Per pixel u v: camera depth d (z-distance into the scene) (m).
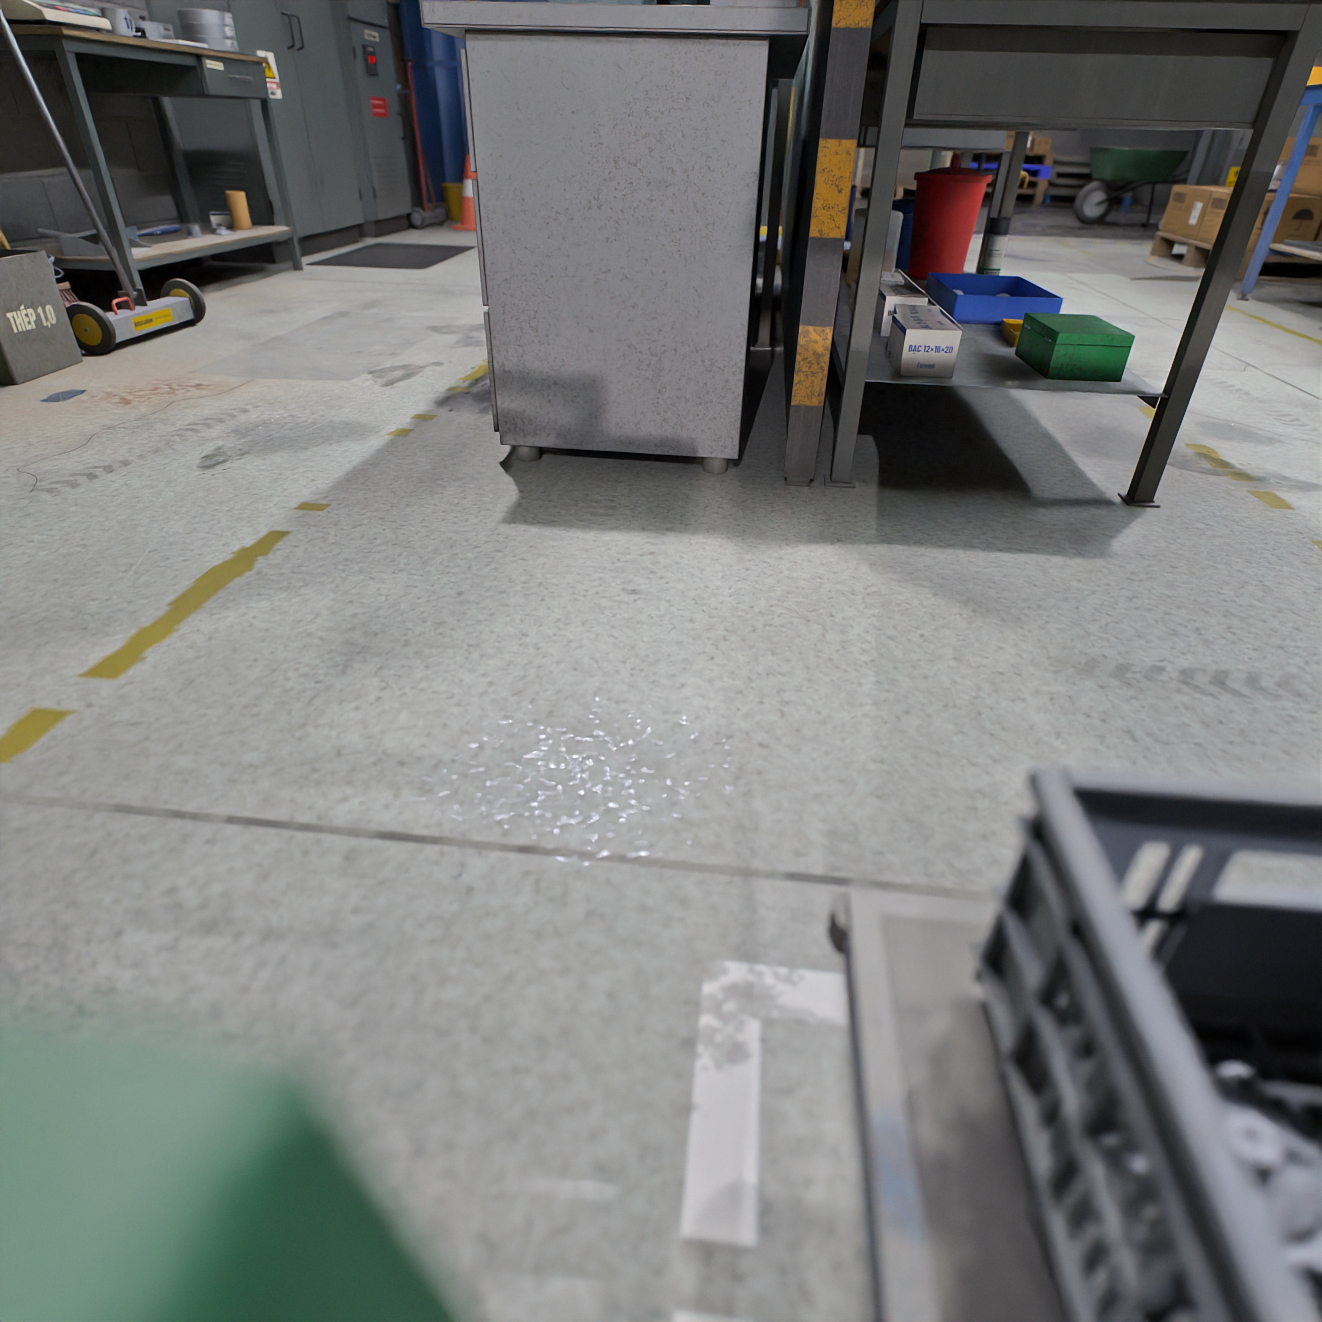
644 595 1.314
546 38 1.394
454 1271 0.533
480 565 1.388
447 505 1.603
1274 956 0.438
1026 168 9.685
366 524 1.518
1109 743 1.020
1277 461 1.959
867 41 1.322
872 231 1.487
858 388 1.637
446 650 1.162
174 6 3.653
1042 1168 0.367
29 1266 0.061
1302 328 3.426
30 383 2.247
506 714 1.039
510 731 1.010
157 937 0.744
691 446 1.748
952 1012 0.465
